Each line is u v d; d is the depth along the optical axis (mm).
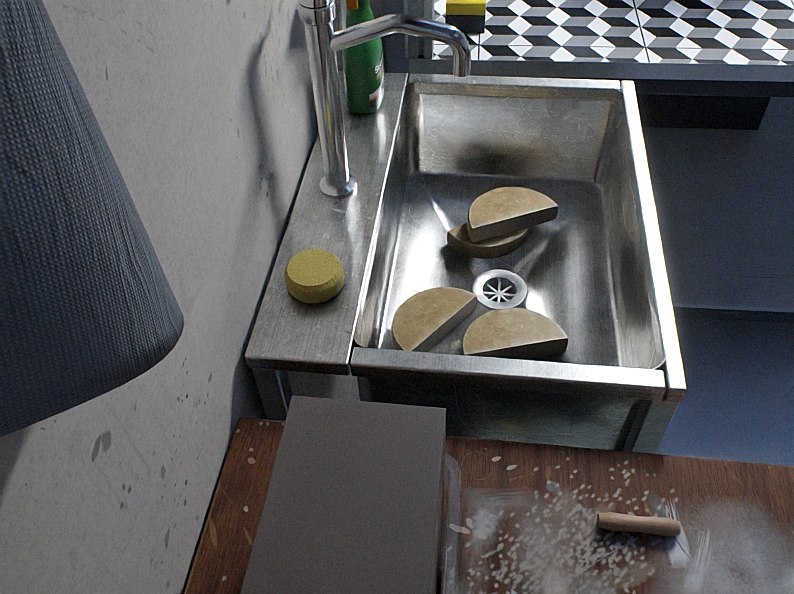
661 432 746
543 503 667
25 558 400
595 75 1177
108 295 265
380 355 725
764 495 665
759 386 1698
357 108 1001
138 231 285
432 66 1192
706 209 1775
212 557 643
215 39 625
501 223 1025
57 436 424
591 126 1087
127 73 476
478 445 710
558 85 1042
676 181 1850
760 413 1649
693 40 1192
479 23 1218
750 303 1568
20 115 220
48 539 422
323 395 1202
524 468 692
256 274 789
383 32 733
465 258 1053
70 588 450
